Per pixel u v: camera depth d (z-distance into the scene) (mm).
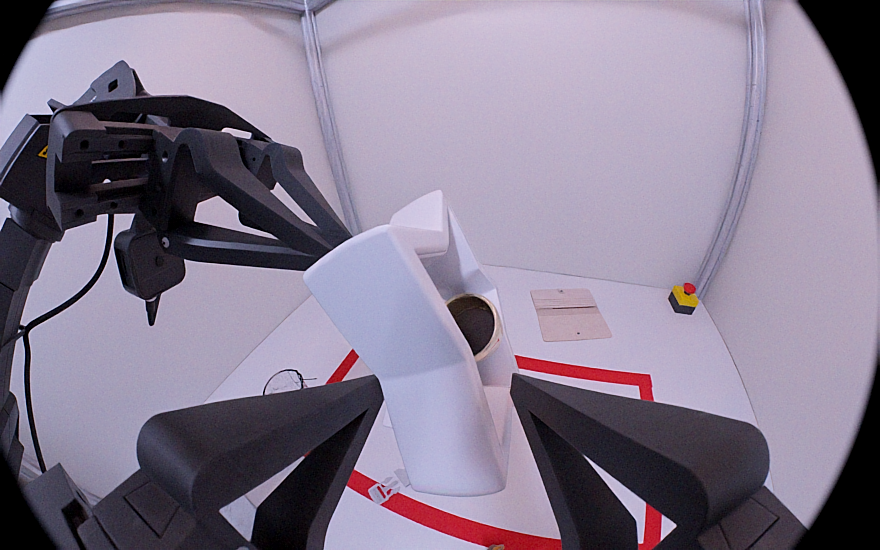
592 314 541
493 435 61
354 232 931
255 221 74
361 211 906
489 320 135
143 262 91
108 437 175
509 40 400
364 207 889
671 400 299
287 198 656
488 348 111
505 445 66
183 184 61
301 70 564
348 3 439
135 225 81
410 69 532
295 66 539
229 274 516
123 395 239
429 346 66
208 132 54
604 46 314
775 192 171
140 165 57
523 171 589
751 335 242
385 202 837
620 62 319
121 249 77
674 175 393
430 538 227
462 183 684
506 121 530
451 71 501
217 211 461
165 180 54
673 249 486
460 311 146
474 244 788
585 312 553
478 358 112
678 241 467
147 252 93
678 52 225
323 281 64
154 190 54
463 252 130
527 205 639
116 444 188
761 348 203
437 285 141
